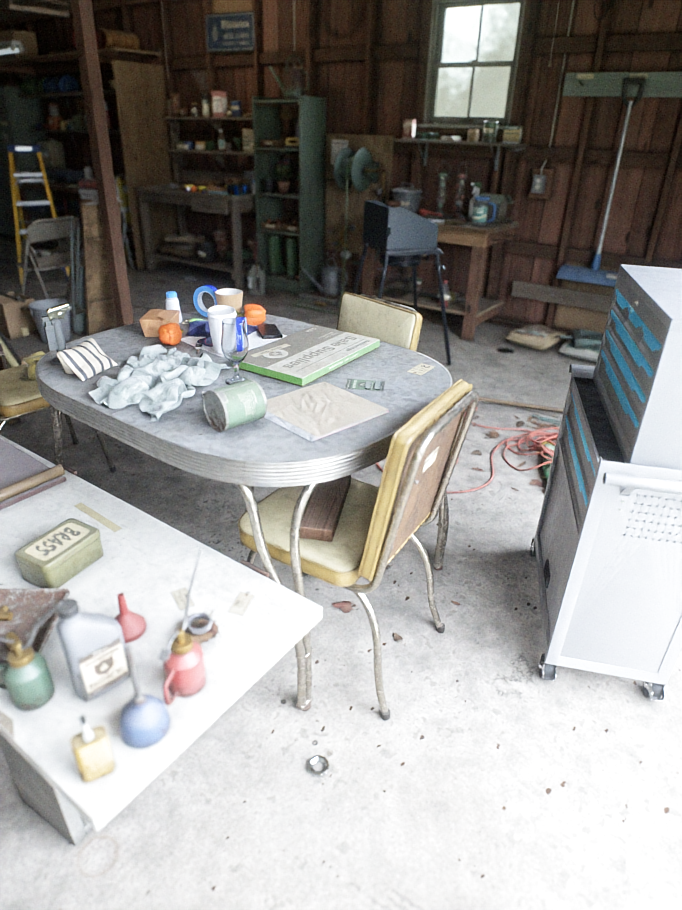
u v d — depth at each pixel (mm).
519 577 2160
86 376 1716
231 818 1379
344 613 1981
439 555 2144
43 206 7190
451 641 1882
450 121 4608
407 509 1465
